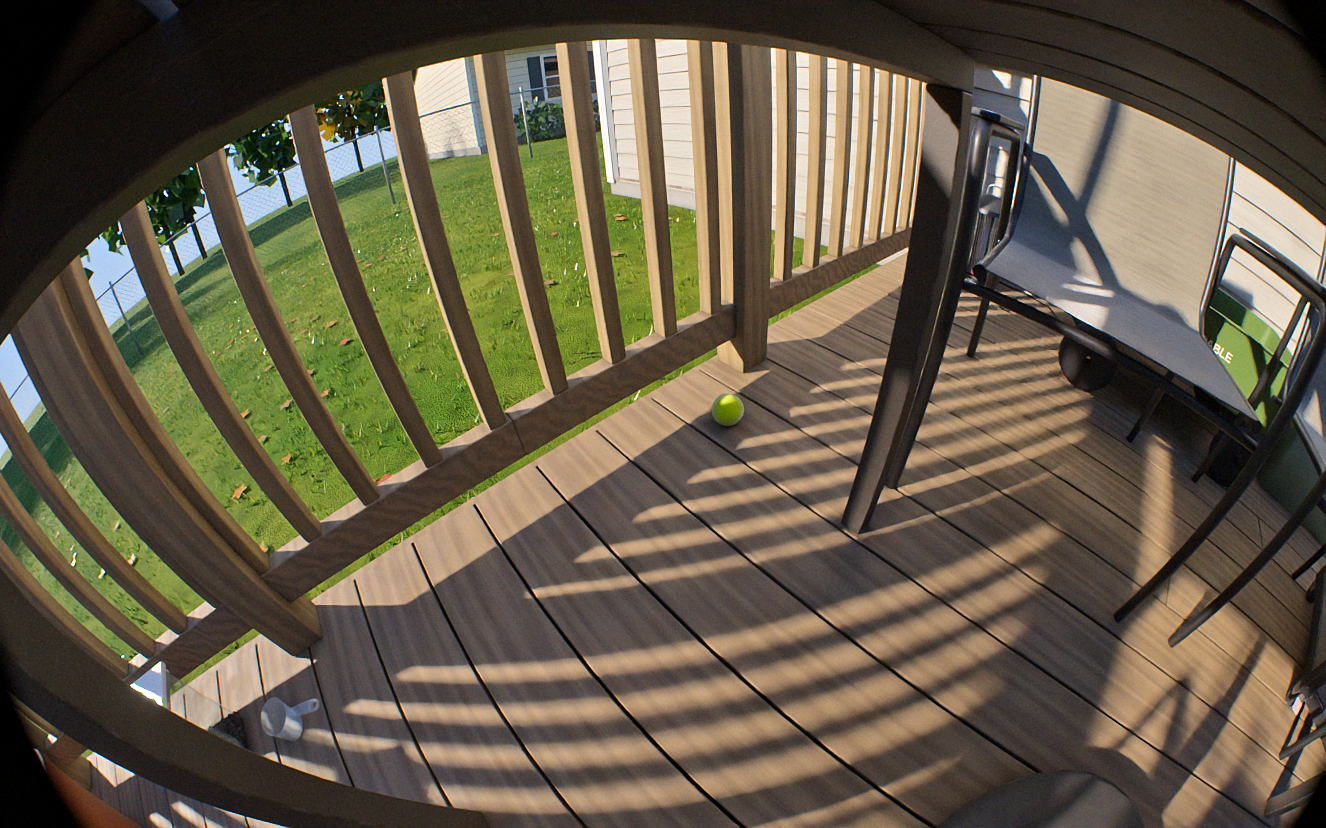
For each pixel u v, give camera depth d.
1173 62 0.063
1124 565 0.560
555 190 3.581
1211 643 0.358
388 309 1.946
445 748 0.459
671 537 0.742
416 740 0.469
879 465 0.609
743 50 0.608
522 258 0.598
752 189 0.799
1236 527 0.509
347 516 0.566
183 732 0.088
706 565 0.697
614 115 2.752
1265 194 0.389
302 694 0.475
